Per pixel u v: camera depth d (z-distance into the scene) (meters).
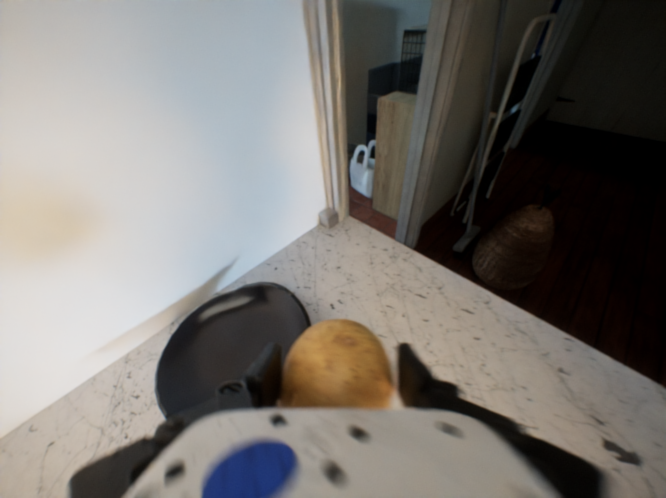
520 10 1.063
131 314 0.412
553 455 0.078
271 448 0.061
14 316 0.304
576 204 1.809
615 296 1.273
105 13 0.242
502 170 2.198
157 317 0.450
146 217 0.358
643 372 1.021
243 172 0.433
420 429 0.069
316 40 0.396
